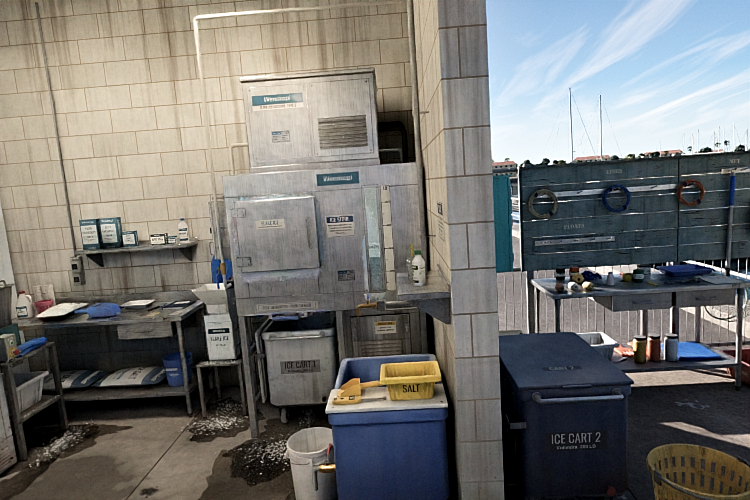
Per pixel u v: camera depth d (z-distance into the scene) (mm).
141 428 3971
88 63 4332
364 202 3379
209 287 4216
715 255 4341
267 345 3688
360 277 3458
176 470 3323
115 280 4600
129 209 4503
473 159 2099
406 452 2361
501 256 3167
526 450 2444
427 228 3503
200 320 4630
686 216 4301
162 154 4424
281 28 4243
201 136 4391
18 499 3119
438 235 2654
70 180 4481
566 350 2817
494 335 2204
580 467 2441
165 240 4362
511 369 2599
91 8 4266
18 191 4509
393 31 4220
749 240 4326
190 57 4299
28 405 3781
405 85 4279
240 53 4282
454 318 2198
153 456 3525
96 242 4370
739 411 3576
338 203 3390
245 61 4290
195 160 4423
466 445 2281
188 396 4073
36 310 4562
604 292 3775
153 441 3744
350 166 3491
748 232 4303
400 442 2354
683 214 4299
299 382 3719
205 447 3600
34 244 4575
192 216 4495
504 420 2813
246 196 3402
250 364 3593
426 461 2364
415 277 2367
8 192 4514
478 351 2216
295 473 2807
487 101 2064
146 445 3690
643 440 3287
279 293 3491
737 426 3377
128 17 4267
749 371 3907
